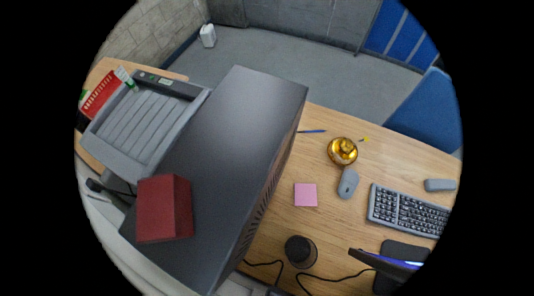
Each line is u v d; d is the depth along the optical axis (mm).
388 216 529
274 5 1825
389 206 539
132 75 581
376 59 1977
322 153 651
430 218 516
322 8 1663
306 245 514
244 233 247
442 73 521
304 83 1786
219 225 220
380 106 1653
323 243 518
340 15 1651
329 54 1999
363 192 585
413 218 520
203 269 197
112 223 278
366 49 1960
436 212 520
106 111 525
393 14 1480
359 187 593
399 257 475
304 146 665
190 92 532
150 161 463
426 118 695
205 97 527
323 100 1685
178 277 191
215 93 319
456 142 681
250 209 230
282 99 311
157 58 1764
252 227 332
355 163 632
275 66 1904
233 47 2071
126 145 486
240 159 261
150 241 171
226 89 323
